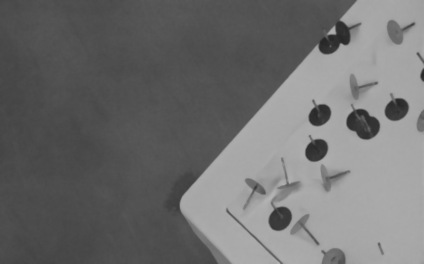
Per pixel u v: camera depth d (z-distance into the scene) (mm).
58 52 1495
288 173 790
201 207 810
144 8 1493
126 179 1412
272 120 825
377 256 719
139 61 1467
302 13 1447
